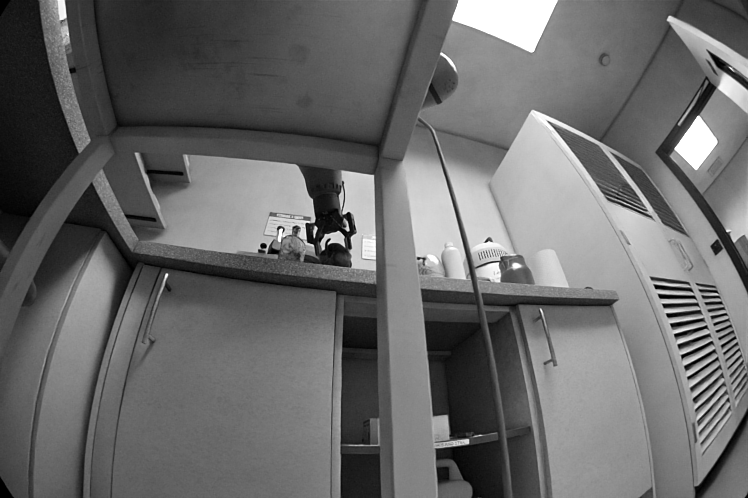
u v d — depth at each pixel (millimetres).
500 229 1761
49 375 267
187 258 583
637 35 1401
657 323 698
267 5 211
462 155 2214
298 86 288
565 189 1268
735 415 465
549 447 524
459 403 948
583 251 1125
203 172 1489
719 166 2259
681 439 453
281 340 572
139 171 902
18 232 370
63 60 206
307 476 418
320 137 344
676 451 450
